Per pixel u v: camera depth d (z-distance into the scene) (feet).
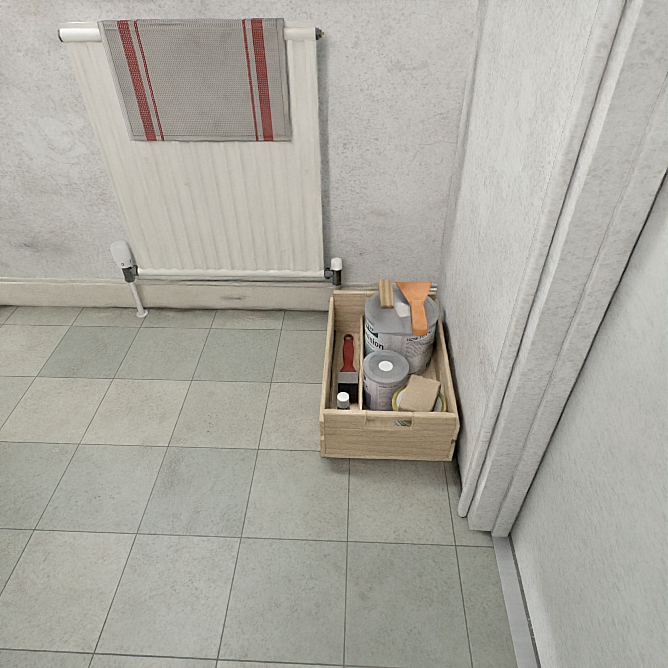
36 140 3.855
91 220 4.294
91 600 2.825
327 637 2.667
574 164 1.664
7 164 3.993
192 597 2.830
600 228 1.720
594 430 2.008
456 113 3.582
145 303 4.814
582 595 2.085
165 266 4.372
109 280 4.671
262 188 3.864
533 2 2.119
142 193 3.939
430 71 3.412
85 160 3.941
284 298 4.697
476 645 2.628
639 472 1.685
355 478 3.393
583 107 1.541
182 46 3.214
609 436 1.889
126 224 4.123
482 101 2.979
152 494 3.324
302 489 3.336
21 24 3.339
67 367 4.243
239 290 4.659
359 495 3.296
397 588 2.850
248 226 4.072
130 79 3.362
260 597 2.824
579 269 1.831
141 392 4.015
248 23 3.115
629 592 1.732
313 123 3.515
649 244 1.653
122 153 3.718
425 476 3.397
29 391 4.041
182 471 3.455
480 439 2.652
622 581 1.778
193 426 3.748
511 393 2.317
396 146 3.756
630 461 1.742
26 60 3.483
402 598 2.809
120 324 4.664
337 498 3.282
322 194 4.038
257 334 4.529
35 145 3.881
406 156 3.802
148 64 3.297
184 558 2.998
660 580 1.559
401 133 3.691
